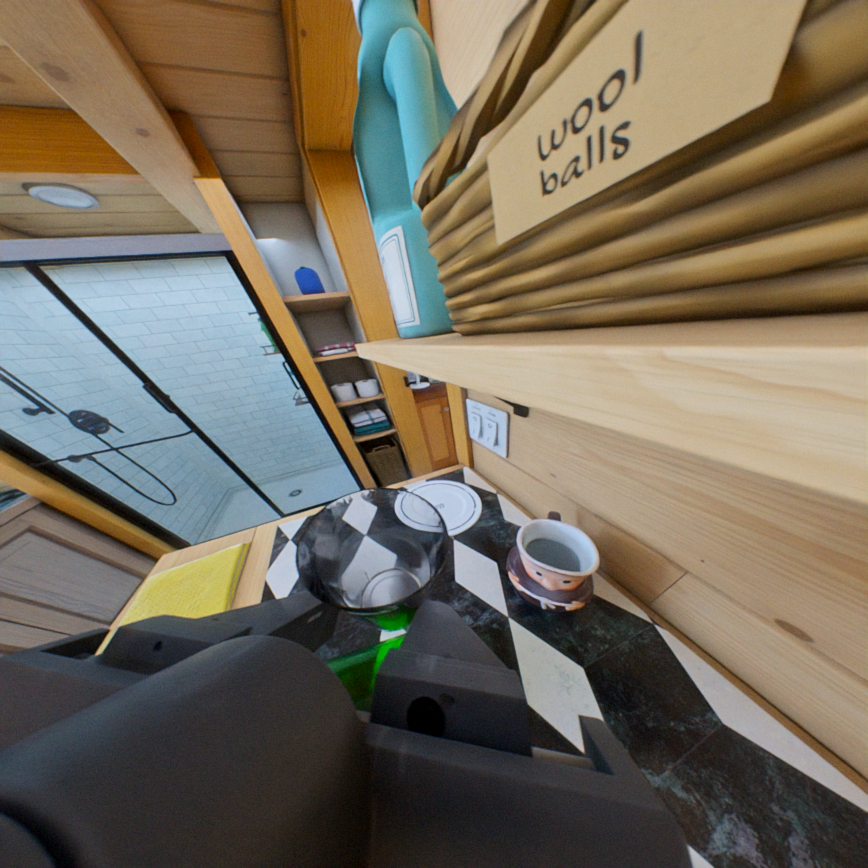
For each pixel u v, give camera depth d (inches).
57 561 35.27
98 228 40.09
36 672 2.24
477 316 4.73
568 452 11.15
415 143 5.87
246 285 33.34
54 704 2.09
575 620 10.49
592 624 10.28
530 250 3.07
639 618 10.25
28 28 13.32
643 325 2.59
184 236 28.11
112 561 41.60
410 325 8.56
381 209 7.84
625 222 2.16
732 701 7.88
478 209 3.39
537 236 2.88
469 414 18.17
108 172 24.11
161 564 16.75
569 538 10.31
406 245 6.98
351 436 53.10
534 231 2.84
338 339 54.25
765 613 6.95
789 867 5.56
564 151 2.17
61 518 38.34
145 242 27.37
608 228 2.30
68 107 21.71
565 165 2.21
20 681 2.22
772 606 6.73
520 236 3.04
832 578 5.51
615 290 2.53
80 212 35.74
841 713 6.38
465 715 2.01
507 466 16.83
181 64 19.74
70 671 2.24
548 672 9.09
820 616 5.95
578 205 2.34
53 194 30.44
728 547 7.08
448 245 4.21
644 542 9.55
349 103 22.42
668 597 9.63
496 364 2.84
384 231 7.11
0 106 20.65
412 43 5.07
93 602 36.96
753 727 7.37
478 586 12.39
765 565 6.49
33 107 21.15
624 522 10.00
